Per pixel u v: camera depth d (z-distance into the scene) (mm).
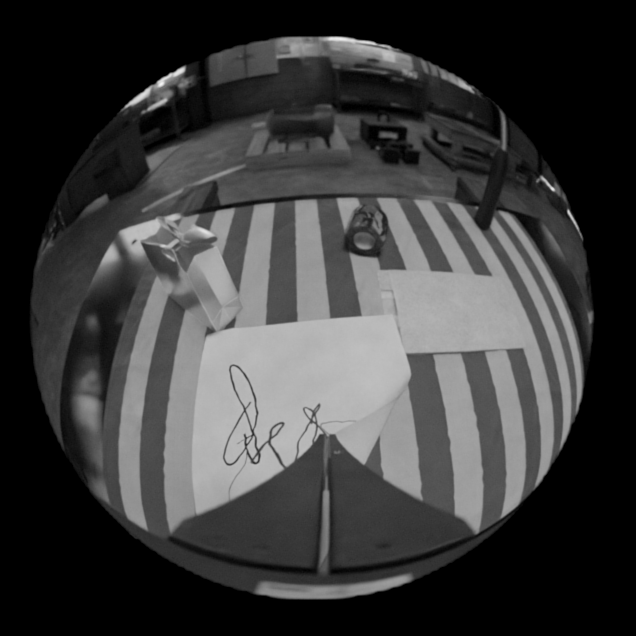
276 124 1785
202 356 285
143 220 1652
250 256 371
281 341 293
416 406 245
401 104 3119
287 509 68
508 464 190
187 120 3265
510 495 163
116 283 368
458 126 1705
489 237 387
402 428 234
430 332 284
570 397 206
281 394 250
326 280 339
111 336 308
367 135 2074
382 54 2177
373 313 308
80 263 1490
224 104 3162
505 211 446
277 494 79
